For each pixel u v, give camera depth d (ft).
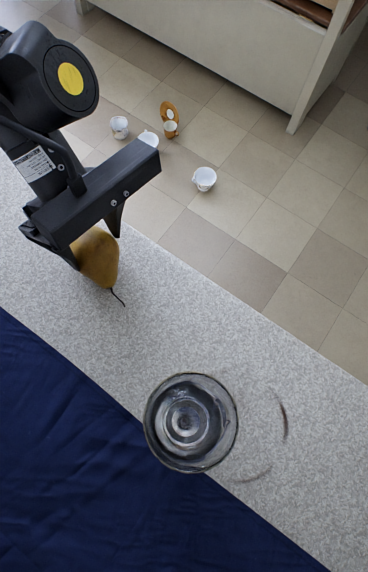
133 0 5.672
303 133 5.732
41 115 0.991
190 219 5.166
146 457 1.459
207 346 1.614
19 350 1.576
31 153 1.148
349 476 1.466
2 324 1.610
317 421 1.529
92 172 1.081
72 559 1.341
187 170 5.431
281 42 4.803
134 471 1.441
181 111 5.786
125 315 1.646
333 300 4.851
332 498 1.438
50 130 1.078
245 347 1.618
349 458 1.487
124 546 1.359
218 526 1.391
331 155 5.614
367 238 5.170
